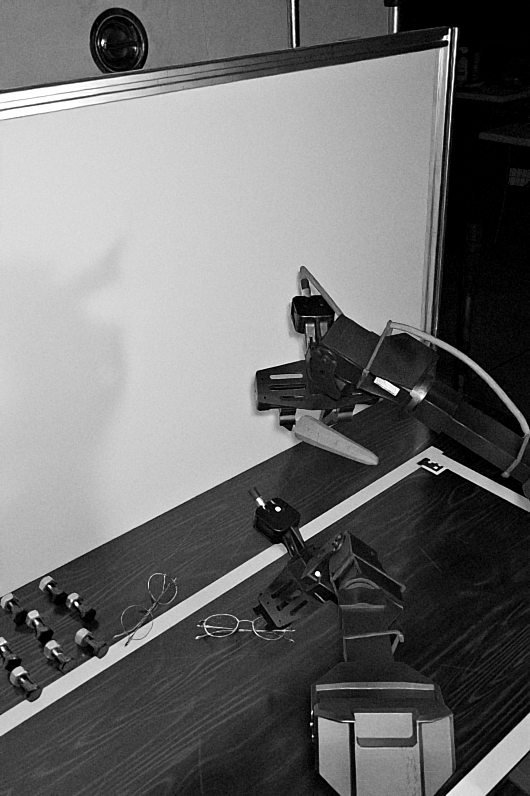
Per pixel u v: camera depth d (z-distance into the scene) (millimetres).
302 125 1215
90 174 1012
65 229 1018
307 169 1256
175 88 1014
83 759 924
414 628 1076
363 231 1399
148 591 1167
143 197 1077
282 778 889
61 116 958
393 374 757
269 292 1302
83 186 1012
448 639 1056
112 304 1109
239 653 1053
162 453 1279
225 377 1309
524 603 1106
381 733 520
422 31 1278
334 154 1282
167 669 1036
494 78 8362
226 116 1116
